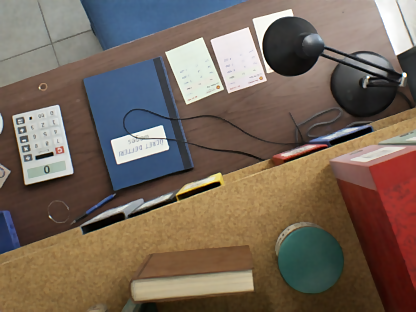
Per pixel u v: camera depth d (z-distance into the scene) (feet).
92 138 7.152
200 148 7.122
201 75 7.196
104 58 7.238
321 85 7.168
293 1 7.266
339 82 7.107
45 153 7.090
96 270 4.225
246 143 7.119
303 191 4.254
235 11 7.266
